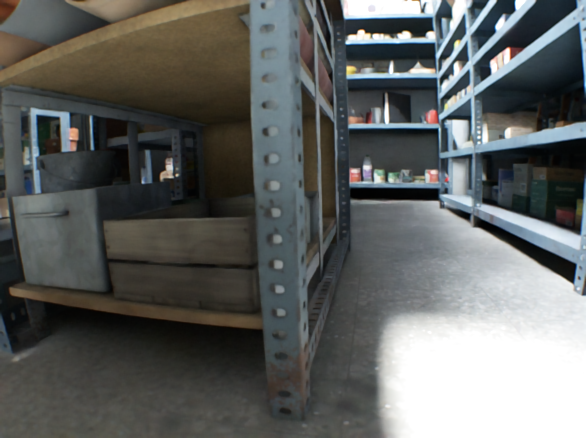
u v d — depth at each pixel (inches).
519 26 38.14
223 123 44.92
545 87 48.89
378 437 12.77
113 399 14.91
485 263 37.26
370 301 28.04
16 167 18.35
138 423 13.37
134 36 13.87
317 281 33.78
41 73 15.89
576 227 35.62
